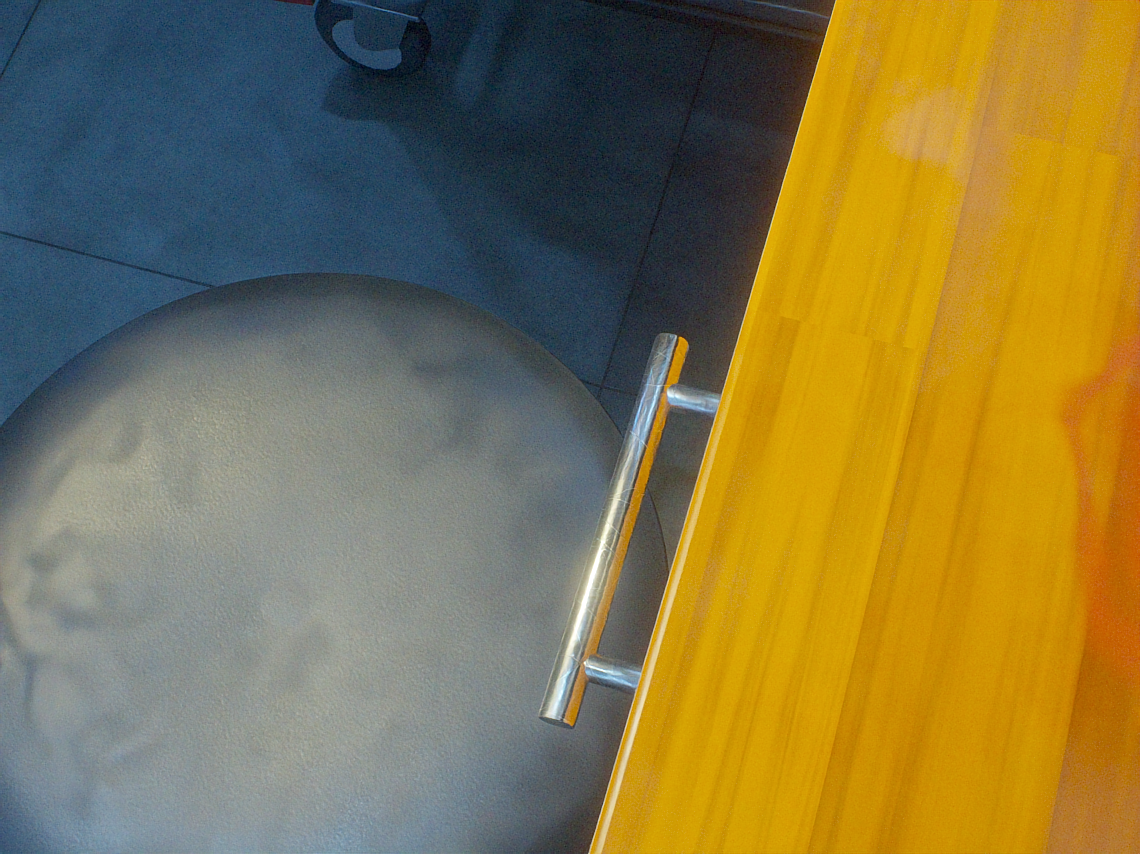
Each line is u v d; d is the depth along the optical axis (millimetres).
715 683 337
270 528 644
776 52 1258
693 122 1235
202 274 1194
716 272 1186
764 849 324
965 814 326
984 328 367
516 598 629
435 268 1192
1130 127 387
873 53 396
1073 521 349
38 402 673
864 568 346
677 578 346
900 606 343
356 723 613
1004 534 349
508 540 638
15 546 642
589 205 1209
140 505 647
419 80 1255
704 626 342
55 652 625
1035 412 359
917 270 373
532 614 627
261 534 643
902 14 400
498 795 600
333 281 692
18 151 1237
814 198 381
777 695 336
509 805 600
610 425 669
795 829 326
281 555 640
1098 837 324
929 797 328
